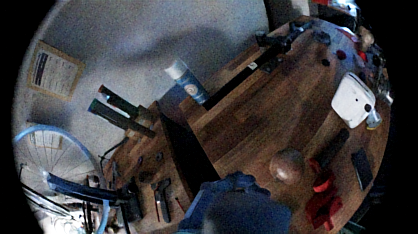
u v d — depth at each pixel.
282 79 0.297
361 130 0.098
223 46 0.672
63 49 0.143
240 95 0.358
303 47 0.289
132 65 0.483
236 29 0.601
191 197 0.302
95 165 0.413
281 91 0.285
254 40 0.740
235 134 0.309
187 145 0.650
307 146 0.194
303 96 0.241
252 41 0.740
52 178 0.122
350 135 0.123
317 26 0.268
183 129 0.800
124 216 0.353
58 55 0.126
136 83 0.575
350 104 0.105
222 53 0.711
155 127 0.533
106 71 0.405
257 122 0.290
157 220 0.296
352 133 0.120
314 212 0.098
